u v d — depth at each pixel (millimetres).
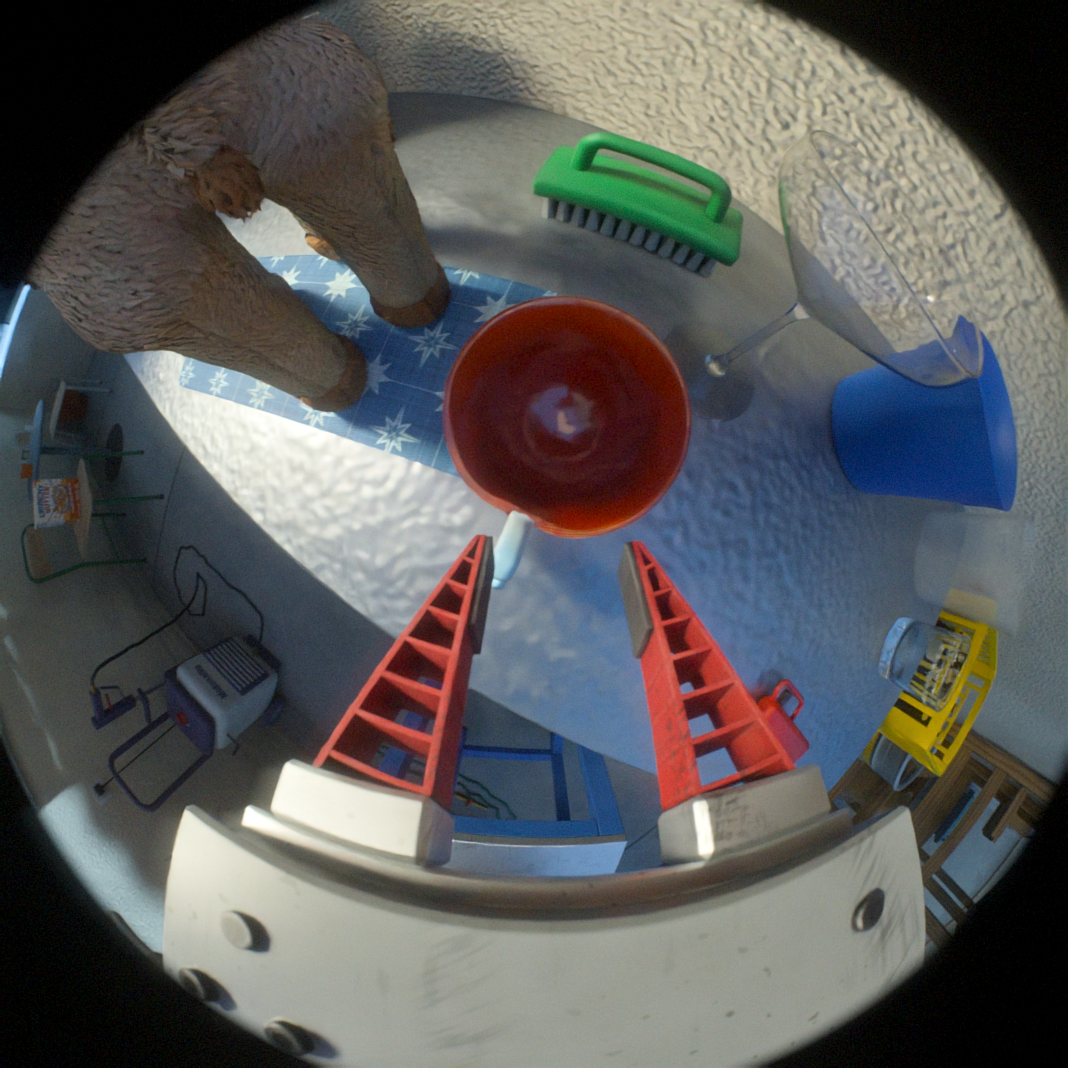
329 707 1129
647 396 159
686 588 221
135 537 1013
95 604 627
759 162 132
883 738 586
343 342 161
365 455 206
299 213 67
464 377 141
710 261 179
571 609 220
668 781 53
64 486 435
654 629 74
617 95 126
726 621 225
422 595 216
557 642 222
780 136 91
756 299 200
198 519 1028
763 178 147
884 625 236
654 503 146
